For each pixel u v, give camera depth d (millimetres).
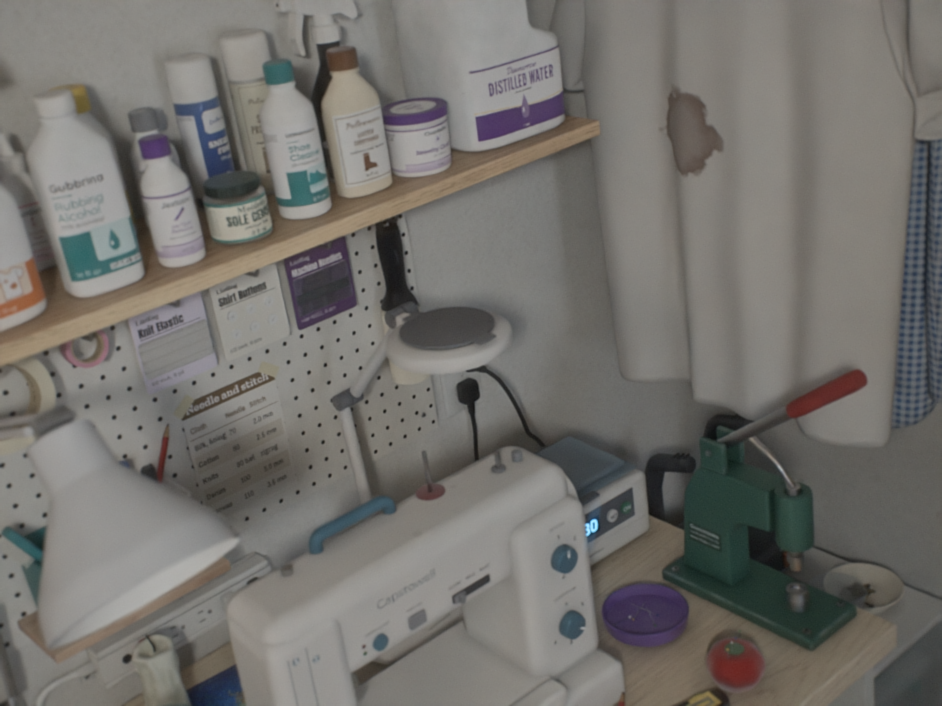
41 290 1183
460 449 1851
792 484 1455
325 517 1713
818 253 1472
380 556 1239
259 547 1653
